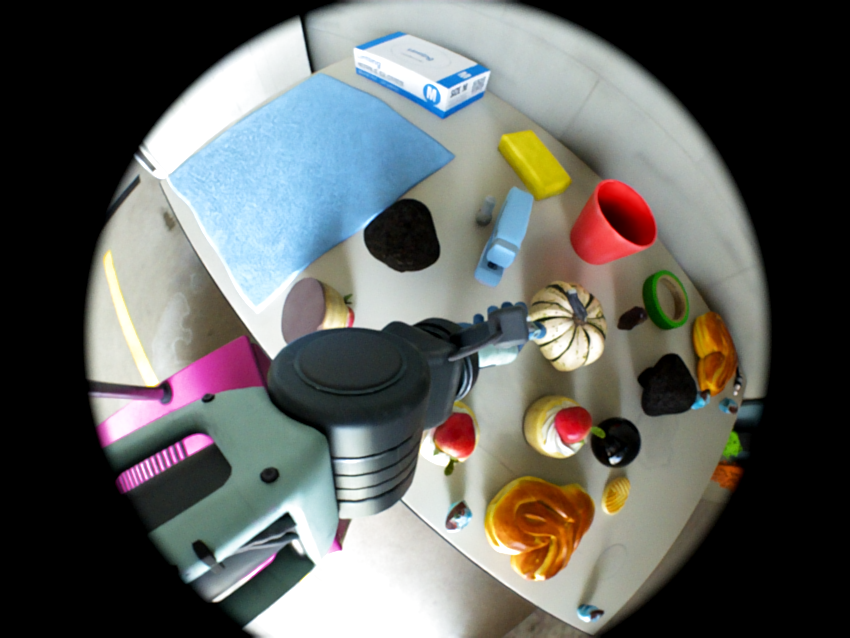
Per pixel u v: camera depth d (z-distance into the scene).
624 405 0.356
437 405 0.176
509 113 0.446
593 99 0.333
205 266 0.343
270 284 0.340
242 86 0.564
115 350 1.056
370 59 0.387
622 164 0.387
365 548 1.032
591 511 0.287
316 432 0.092
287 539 0.080
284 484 0.073
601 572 0.305
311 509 0.081
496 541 0.281
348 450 0.102
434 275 0.366
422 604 0.993
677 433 0.356
